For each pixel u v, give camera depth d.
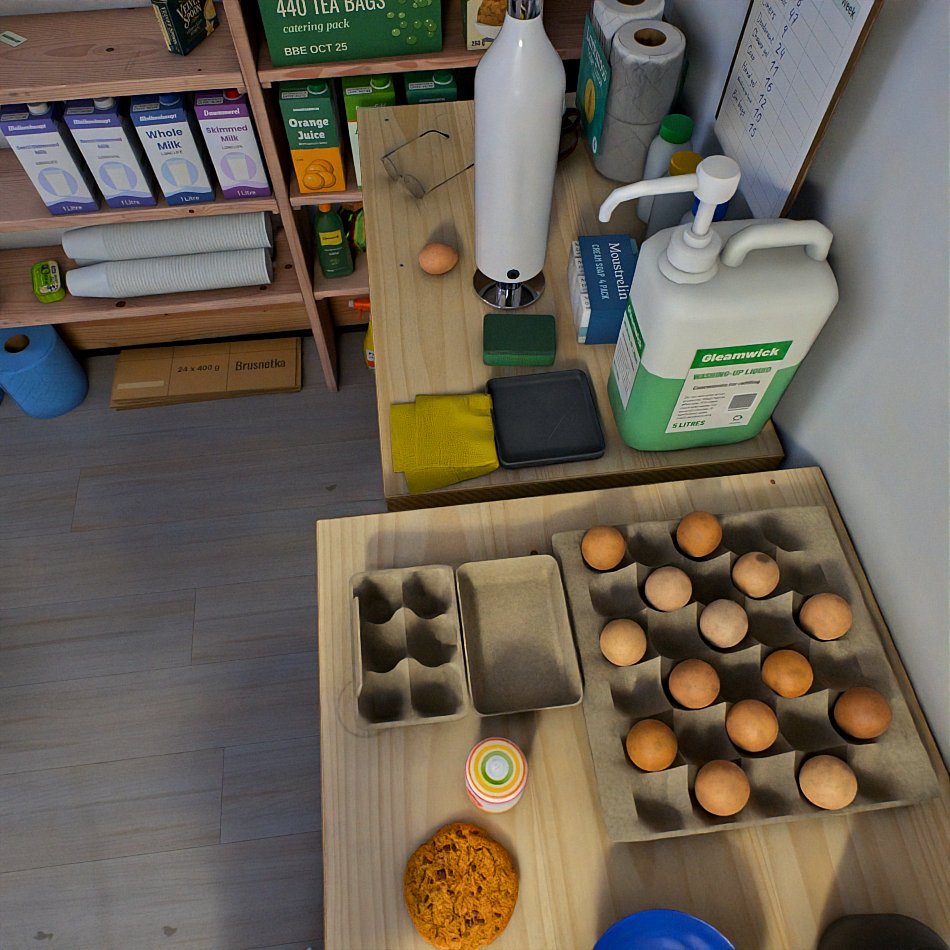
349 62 1.285
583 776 0.694
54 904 1.427
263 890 1.438
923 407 0.683
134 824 1.497
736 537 0.813
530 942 0.628
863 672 0.719
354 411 2.007
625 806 0.659
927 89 0.635
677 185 0.653
